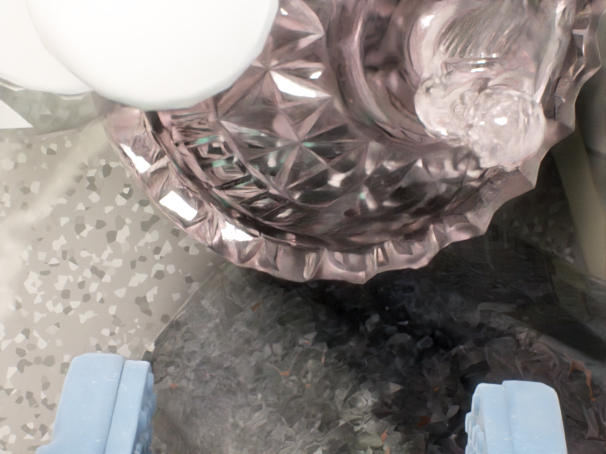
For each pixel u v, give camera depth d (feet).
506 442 0.710
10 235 1.345
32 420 1.398
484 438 0.716
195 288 1.426
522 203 1.540
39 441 1.406
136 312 1.410
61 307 1.380
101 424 0.703
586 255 1.584
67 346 1.392
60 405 0.721
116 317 1.403
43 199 1.348
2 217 1.338
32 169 1.337
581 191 1.548
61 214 1.358
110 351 1.410
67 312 1.384
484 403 0.734
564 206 1.558
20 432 1.396
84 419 0.705
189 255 1.415
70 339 1.392
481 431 0.723
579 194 1.551
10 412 1.388
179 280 1.418
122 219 1.381
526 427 0.716
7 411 1.386
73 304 1.384
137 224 1.388
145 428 0.722
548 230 1.560
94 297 1.390
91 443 0.690
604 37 1.388
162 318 1.421
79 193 1.359
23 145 1.328
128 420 0.709
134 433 0.702
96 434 0.697
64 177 1.350
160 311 1.419
